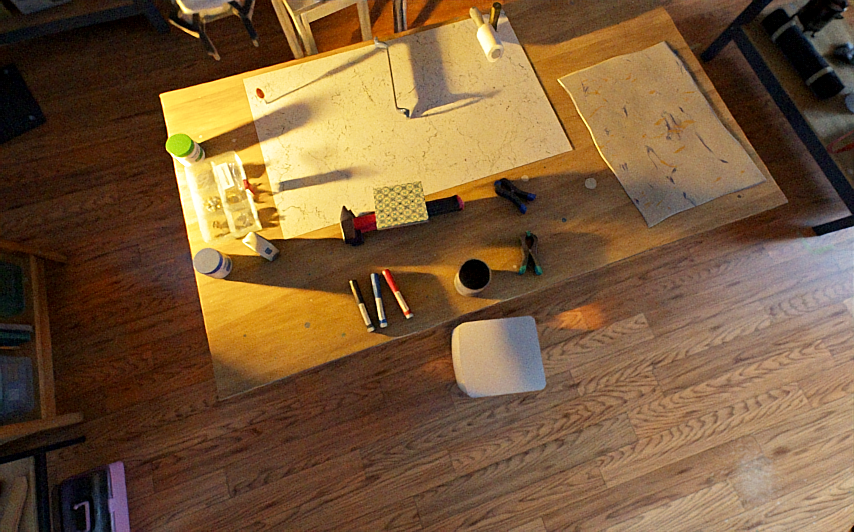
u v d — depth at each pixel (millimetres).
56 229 1814
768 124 2007
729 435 1608
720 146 990
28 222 1822
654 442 1596
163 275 1761
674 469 1571
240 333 853
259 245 840
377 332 857
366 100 1015
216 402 1620
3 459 1281
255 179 952
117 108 1990
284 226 919
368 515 1515
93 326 1698
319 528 1502
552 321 1724
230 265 880
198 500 1524
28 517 1336
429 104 1014
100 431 1588
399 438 1590
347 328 858
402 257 903
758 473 1572
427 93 1023
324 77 1033
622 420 1617
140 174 1894
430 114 1006
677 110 1018
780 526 1524
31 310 1546
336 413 1613
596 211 940
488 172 963
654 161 977
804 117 1748
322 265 896
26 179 1879
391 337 854
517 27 1087
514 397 1637
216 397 1625
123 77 2040
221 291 877
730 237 1840
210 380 1643
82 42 2094
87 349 1672
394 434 1594
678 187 958
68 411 1607
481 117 1006
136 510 1515
